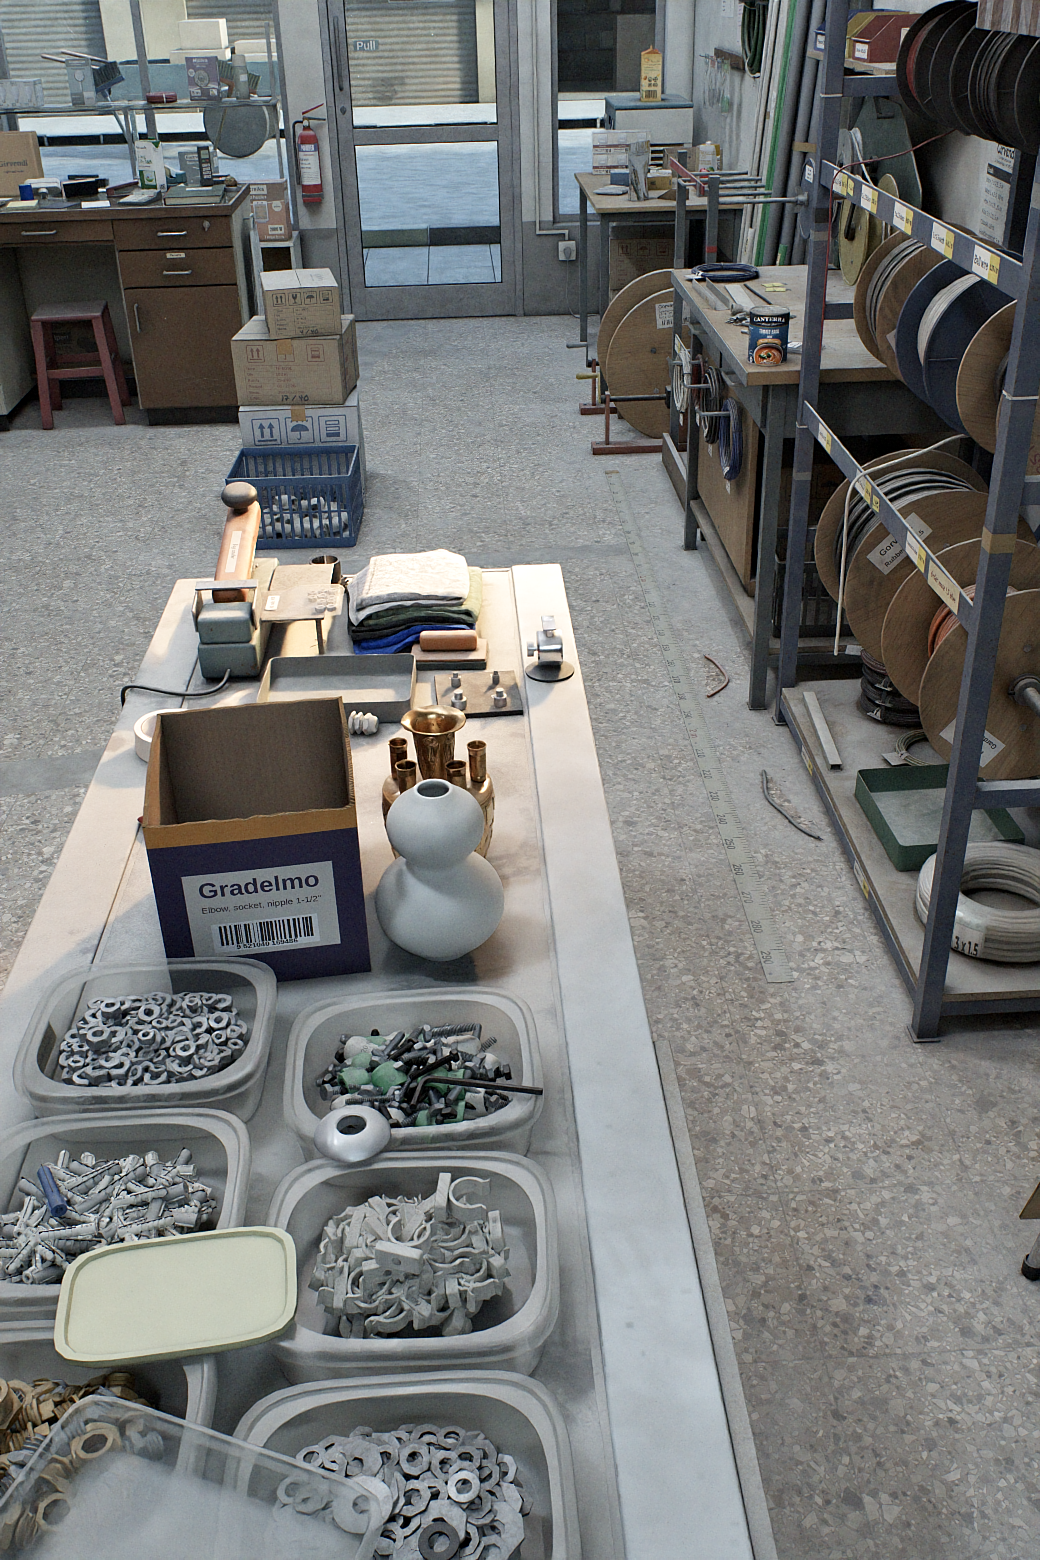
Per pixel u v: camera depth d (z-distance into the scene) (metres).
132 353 5.729
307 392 4.776
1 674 3.862
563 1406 0.965
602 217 5.706
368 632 2.006
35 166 5.751
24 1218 1.059
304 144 6.954
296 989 1.365
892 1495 1.752
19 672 3.870
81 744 3.502
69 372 5.831
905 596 2.642
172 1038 1.217
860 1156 2.245
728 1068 2.429
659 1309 1.025
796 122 4.245
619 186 5.988
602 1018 1.307
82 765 3.409
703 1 6.619
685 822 3.119
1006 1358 1.917
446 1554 0.807
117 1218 1.048
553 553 4.539
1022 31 1.822
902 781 3.005
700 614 4.094
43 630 4.112
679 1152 1.168
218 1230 1.012
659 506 4.900
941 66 2.497
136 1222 1.045
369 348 7.001
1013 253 2.559
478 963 1.393
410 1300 0.974
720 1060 2.447
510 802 1.657
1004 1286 2.020
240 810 1.528
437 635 1.970
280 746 1.499
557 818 1.612
